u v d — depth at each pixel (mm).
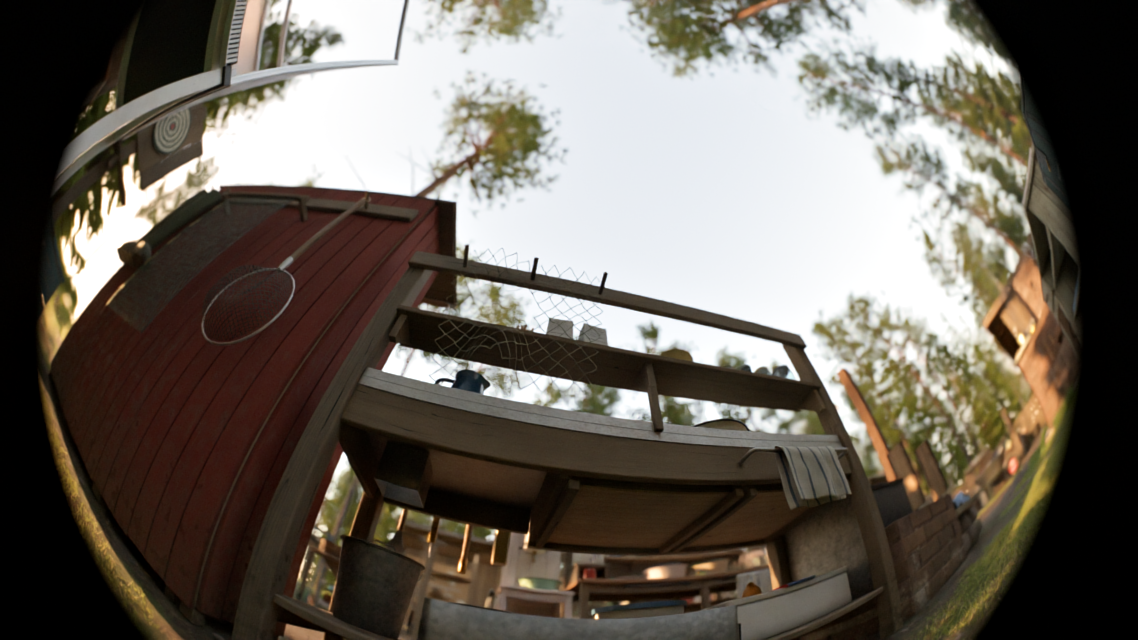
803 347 1436
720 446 944
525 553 2324
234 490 466
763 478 863
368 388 850
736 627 514
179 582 201
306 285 1010
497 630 483
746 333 1403
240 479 493
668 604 715
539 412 925
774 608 631
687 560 2481
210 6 209
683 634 509
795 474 775
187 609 170
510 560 2253
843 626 599
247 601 307
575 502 904
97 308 466
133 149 557
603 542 1127
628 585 1847
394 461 967
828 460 833
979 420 6927
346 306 1012
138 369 485
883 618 420
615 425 940
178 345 633
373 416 790
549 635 493
